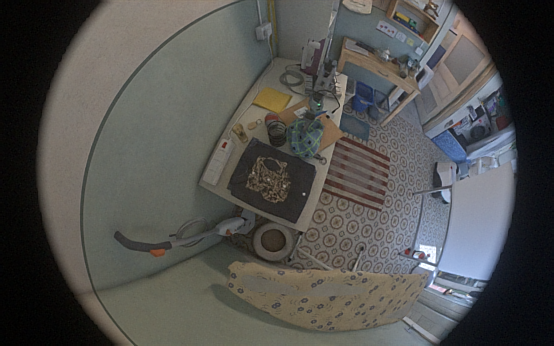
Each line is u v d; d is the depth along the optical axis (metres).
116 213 0.199
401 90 1.153
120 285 0.134
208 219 0.818
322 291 0.375
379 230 1.177
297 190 0.518
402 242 1.089
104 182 0.159
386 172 1.336
